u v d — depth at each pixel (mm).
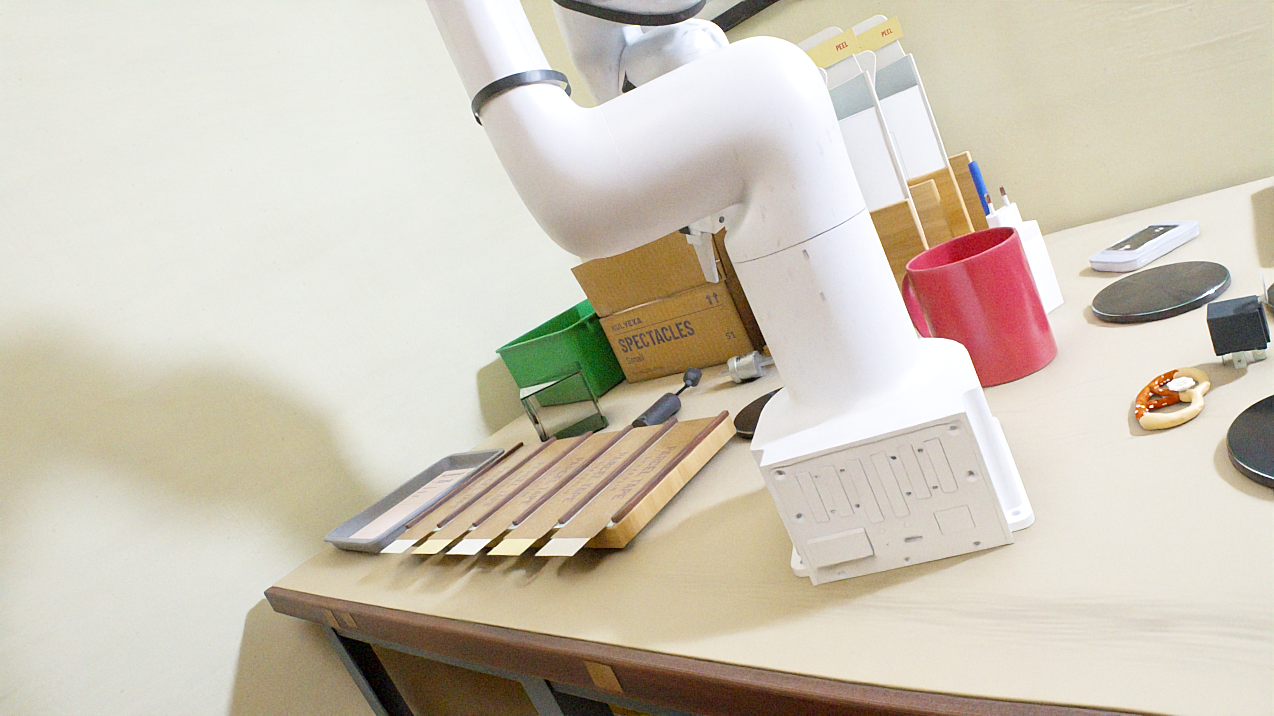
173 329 857
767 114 371
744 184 389
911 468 364
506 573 593
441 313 1115
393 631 616
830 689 324
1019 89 811
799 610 387
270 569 885
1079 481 385
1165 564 300
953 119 866
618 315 974
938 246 586
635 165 375
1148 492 349
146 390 824
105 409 789
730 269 864
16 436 726
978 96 840
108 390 795
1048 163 825
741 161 378
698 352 921
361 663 879
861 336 393
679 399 794
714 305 876
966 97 848
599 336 1029
